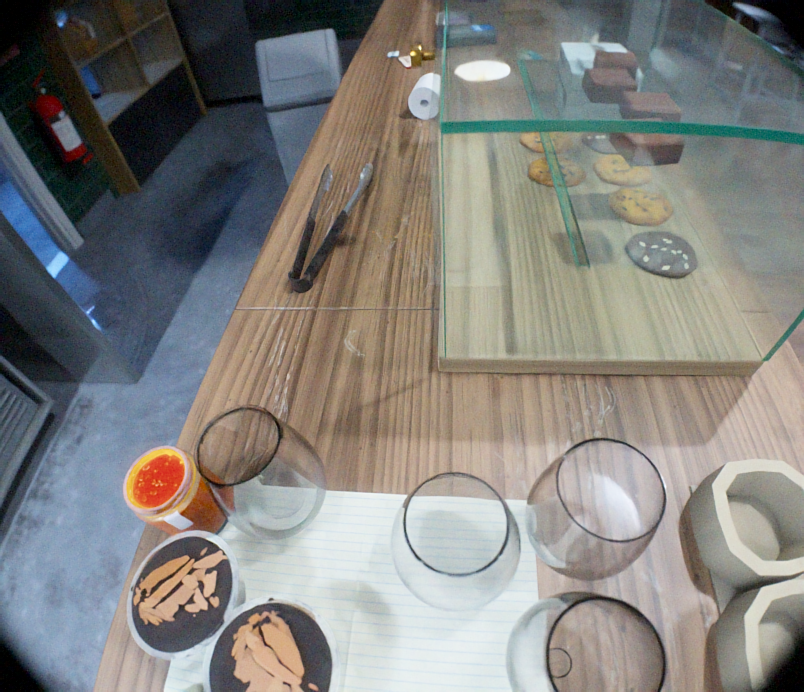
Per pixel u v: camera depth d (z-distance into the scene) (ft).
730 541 0.994
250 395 1.592
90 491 4.607
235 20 9.574
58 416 5.310
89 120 7.578
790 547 1.039
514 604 1.091
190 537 1.085
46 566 4.070
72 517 4.417
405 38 4.237
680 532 1.157
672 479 1.256
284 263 2.059
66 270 7.359
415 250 2.034
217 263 6.982
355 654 1.048
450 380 1.556
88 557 4.127
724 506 1.050
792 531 1.055
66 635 3.623
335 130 2.931
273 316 1.840
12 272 3.946
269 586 1.170
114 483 4.654
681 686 0.918
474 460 1.359
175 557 1.045
